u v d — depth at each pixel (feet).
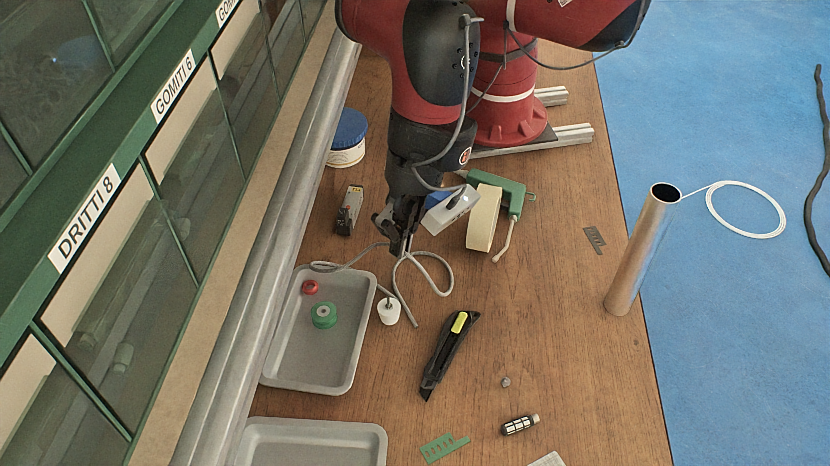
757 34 10.875
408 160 2.289
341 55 3.001
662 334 6.441
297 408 2.693
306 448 2.557
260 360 1.899
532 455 2.553
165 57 1.711
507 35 3.329
